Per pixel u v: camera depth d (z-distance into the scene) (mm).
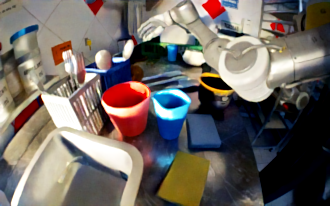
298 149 306
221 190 175
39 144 205
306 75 101
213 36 289
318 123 213
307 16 149
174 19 402
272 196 355
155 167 220
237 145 261
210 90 316
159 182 194
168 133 258
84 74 196
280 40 126
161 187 173
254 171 196
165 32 896
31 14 133
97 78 249
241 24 1014
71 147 167
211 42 268
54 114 202
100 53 224
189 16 369
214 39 281
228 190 173
